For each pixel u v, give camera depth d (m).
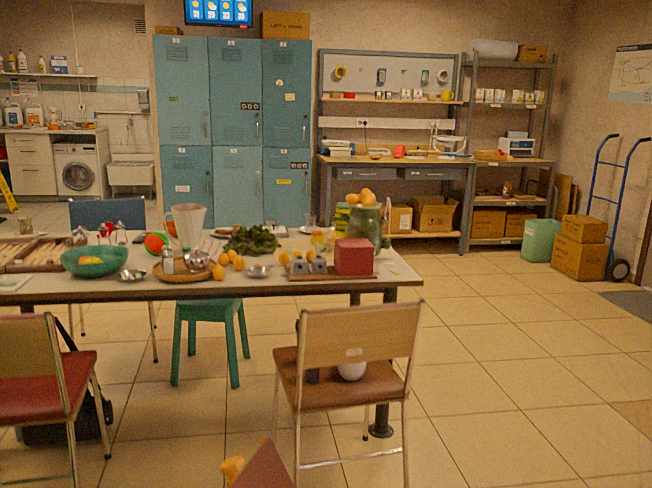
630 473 2.074
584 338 3.221
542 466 2.096
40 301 1.866
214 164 4.319
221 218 4.459
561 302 3.774
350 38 4.648
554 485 1.995
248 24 4.141
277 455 1.613
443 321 3.401
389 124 4.814
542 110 5.142
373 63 4.708
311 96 4.139
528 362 2.910
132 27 6.487
